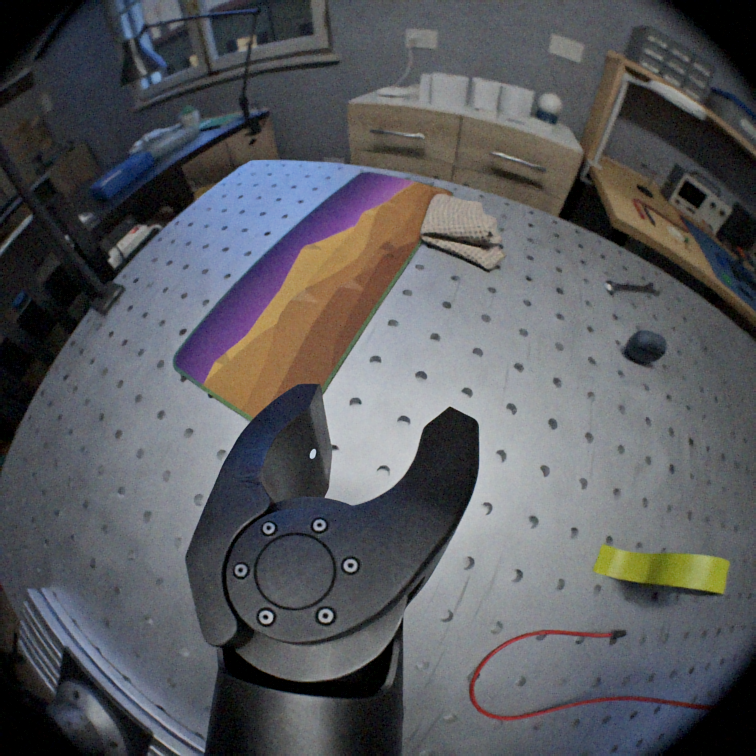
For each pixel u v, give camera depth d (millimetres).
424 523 81
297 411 128
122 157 799
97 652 138
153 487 245
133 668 143
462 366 305
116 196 531
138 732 78
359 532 79
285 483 122
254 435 112
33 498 219
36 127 1048
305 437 135
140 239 571
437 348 315
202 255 411
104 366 317
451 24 533
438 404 285
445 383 296
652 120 480
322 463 159
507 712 135
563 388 289
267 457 104
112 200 522
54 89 765
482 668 164
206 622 54
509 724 127
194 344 324
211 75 896
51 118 1053
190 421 280
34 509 212
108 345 334
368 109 668
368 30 630
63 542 200
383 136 739
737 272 405
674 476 227
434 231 373
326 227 420
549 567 205
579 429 266
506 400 285
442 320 333
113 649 149
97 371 314
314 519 83
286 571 69
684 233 467
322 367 304
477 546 221
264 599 62
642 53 258
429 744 124
